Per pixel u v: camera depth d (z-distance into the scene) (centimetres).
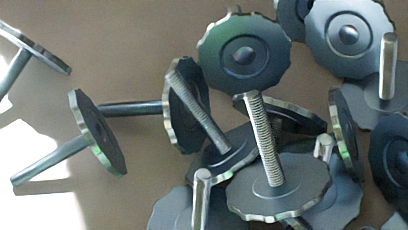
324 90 47.9
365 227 40.6
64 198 44.7
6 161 45.5
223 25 45.5
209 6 50.1
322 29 47.3
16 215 44.2
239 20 45.5
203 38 45.9
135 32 49.2
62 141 46.1
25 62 46.1
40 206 44.4
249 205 40.4
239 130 45.3
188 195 44.6
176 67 44.0
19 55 46.0
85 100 44.5
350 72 47.5
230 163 42.9
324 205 44.5
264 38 46.0
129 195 44.8
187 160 45.8
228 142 44.0
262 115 39.4
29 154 45.7
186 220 43.9
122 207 44.5
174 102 43.7
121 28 49.3
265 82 47.1
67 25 49.2
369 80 47.7
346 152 42.9
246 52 46.3
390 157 44.4
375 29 46.3
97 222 44.2
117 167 43.5
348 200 44.7
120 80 47.8
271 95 47.6
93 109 44.9
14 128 46.3
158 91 47.6
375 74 47.8
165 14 49.7
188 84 45.0
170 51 48.7
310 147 44.7
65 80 47.7
